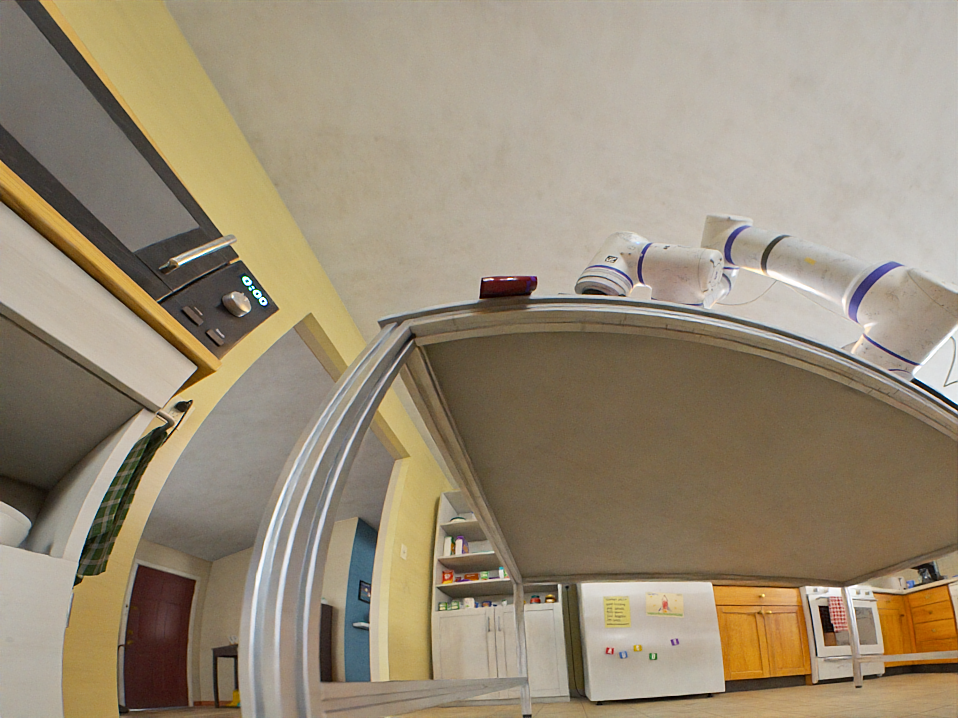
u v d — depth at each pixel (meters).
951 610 1.545
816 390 0.279
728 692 2.005
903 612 2.031
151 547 1.524
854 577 1.394
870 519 0.728
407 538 1.749
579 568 1.316
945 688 0.984
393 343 0.149
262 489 1.674
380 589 1.569
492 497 0.690
